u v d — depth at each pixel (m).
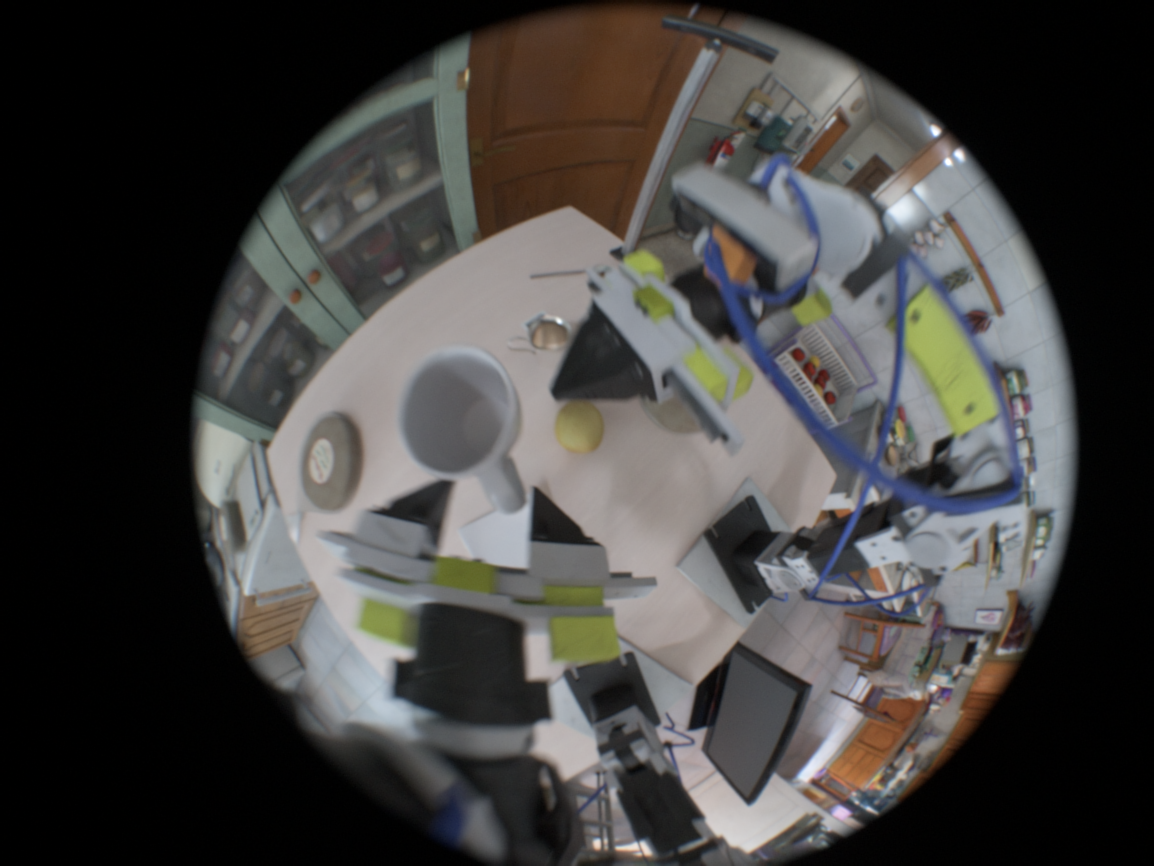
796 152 1.332
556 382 0.185
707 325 0.164
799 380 1.039
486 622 0.084
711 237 0.134
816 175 2.227
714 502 0.482
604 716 0.271
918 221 0.330
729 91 0.543
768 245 0.093
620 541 0.425
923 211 0.283
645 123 0.606
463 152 0.256
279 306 0.146
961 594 0.782
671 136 0.245
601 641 0.097
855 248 0.086
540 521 0.152
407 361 0.385
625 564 0.419
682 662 0.400
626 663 0.367
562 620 0.100
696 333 0.152
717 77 0.422
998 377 0.309
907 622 1.004
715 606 0.440
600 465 0.444
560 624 0.098
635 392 0.173
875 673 1.055
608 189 0.939
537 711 0.072
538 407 0.437
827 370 1.128
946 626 0.960
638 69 0.287
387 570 0.081
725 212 0.098
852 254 0.089
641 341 0.156
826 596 1.558
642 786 0.134
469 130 0.307
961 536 0.088
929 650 0.856
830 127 1.128
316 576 0.233
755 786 0.486
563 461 0.430
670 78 0.353
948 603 0.924
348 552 0.074
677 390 0.158
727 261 0.136
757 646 1.343
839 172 2.016
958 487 0.085
